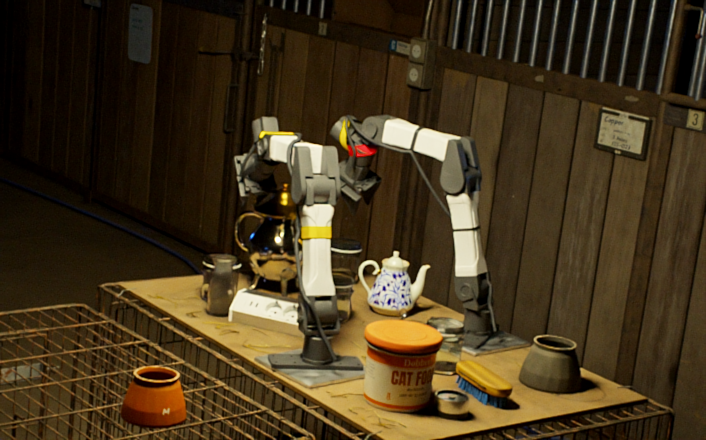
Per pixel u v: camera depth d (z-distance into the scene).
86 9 7.600
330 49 5.996
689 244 4.540
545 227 5.104
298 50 6.172
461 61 5.371
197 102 6.720
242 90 6.437
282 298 3.295
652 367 4.693
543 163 5.088
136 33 7.084
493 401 2.926
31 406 4.748
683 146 4.531
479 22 5.604
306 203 2.993
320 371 2.993
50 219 7.179
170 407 2.715
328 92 6.030
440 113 5.494
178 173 6.895
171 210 6.971
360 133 3.381
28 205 7.414
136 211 7.225
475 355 3.227
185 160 6.839
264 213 3.469
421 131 3.330
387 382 2.816
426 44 5.436
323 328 3.029
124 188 7.317
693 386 4.572
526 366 3.074
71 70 7.780
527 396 3.005
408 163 5.653
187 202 6.855
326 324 3.018
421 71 5.457
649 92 4.696
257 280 3.543
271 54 6.250
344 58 5.927
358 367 3.019
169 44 6.868
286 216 3.458
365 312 3.472
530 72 5.097
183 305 3.373
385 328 2.874
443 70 5.461
